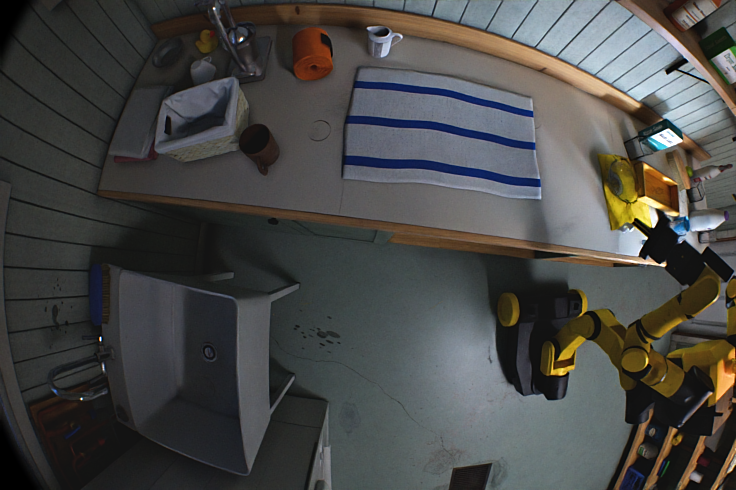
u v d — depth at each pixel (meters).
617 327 1.062
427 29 0.732
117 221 0.642
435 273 1.624
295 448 0.891
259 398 0.763
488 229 0.744
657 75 0.671
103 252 0.570
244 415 0.602
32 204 0.218
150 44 0.554
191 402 0.788
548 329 1.548
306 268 1.489
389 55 0.744
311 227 1.108
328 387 1.438
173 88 0.556
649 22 0.316
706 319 1.699
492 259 1.700
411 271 1.599
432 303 1.603
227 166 0.626
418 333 1.570
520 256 1.622
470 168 0.747
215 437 0.663
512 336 1.569
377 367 1.505
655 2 0.330
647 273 1.991
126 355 0.525
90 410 0.334
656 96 0.779
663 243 0.501
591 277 1.844
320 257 1.510
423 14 0.686
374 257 1.567
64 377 0.282
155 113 0.522
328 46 0.633
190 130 0.584
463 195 0.740
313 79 0.686
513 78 0.821
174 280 0.643
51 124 0.234
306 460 0.830
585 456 1.716
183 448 0.529
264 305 0.854
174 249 1.062
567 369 1.367
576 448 1.704
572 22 0.599
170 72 0.597
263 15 0.630
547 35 0.684
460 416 1.562
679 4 0.276
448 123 0.750
